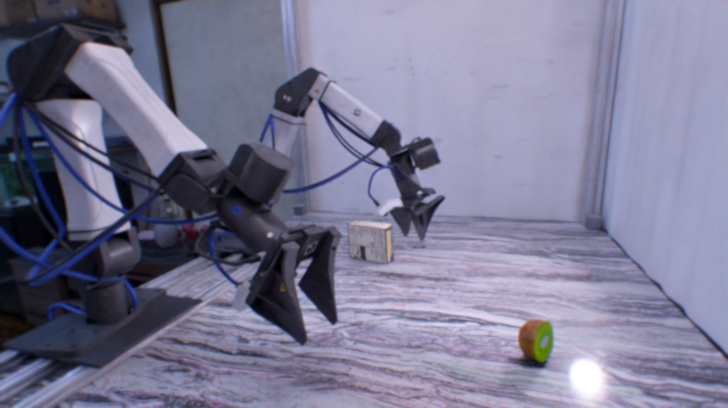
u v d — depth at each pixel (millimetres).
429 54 1185
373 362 528
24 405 445
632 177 883
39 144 2249
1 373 533
